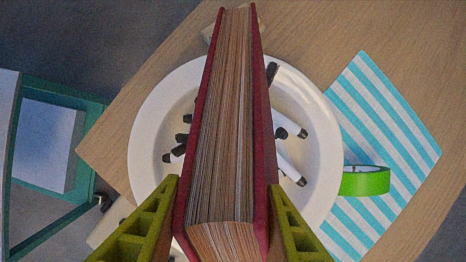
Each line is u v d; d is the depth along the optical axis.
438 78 0.572
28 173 1.034
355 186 0.444
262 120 0.130
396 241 0.566
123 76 1.372
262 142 0.119
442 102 0.572
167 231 0.092
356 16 0.560
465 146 0.577
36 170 1.036
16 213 1.338
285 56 0.552
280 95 0.473
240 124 0.133
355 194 0.444
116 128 0.535
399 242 0.567
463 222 1.481
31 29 1.341
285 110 0.510
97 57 1.364
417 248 0.570
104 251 0.070
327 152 0.438
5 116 0.519
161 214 0.091
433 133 0.571
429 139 0.566
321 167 0.440
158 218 0.088
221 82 0.161
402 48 0.566
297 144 0.523
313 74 0.554
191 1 1.388
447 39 0.574
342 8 0.558
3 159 0.518
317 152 0.451
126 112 0.536
